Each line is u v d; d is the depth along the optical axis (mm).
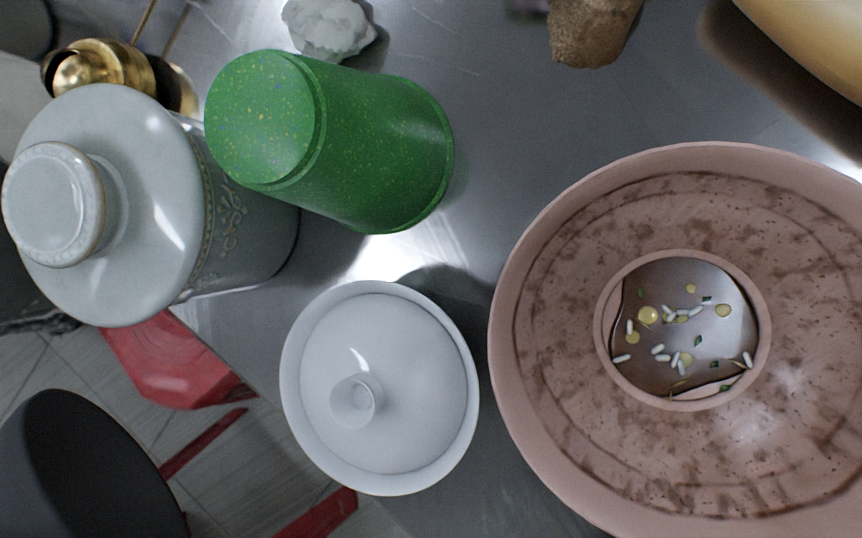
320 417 247
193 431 1285
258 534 1247
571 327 249
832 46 196
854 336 207
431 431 235
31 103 363
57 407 96
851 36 191
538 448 217
